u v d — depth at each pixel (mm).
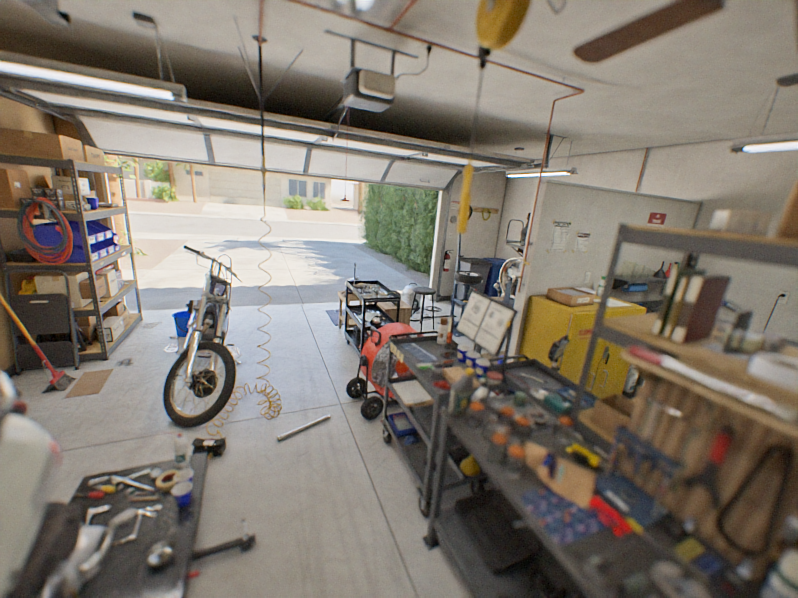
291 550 1768
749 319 1226
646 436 1160
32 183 3398
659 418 1206
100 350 3418
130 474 1918
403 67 2327
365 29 1850
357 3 916
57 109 3386
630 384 3284
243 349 3918
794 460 902
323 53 2213
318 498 2084
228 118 2855
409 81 2587
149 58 2585
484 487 2144
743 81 2080
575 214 2957
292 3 1658
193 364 2627
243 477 2187
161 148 4103
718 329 1496
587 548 1033
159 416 2684
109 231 3627
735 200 3393
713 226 1434
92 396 2854
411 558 1781
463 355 2186
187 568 1496
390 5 1602
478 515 1837
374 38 1945
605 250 3251
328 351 4056
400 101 3124
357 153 4333
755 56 1773
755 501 977
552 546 1029
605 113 2946
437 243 6241
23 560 901
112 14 1934
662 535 1098
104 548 1246
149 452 2321
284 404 2974
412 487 2225
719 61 1859
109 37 2259
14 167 3151
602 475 1316
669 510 1186
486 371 2013
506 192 6479
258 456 2370
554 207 2837
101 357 3410
